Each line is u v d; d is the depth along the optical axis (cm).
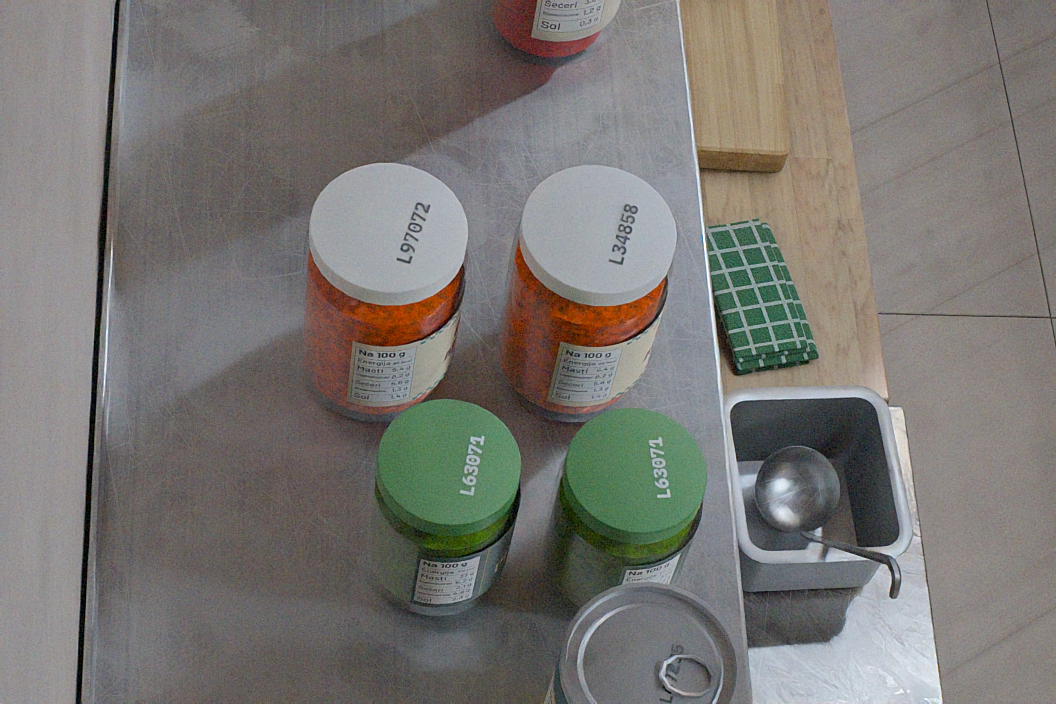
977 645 305.7
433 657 107.4
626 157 122.8
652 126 123.9
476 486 102.1
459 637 108.0
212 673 106.6
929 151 348.6
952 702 301.2
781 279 228.3
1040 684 303.0
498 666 107.3
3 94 66.0
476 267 118.8
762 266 229.0
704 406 115.0
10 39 67.6
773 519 215.8
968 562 312.2
